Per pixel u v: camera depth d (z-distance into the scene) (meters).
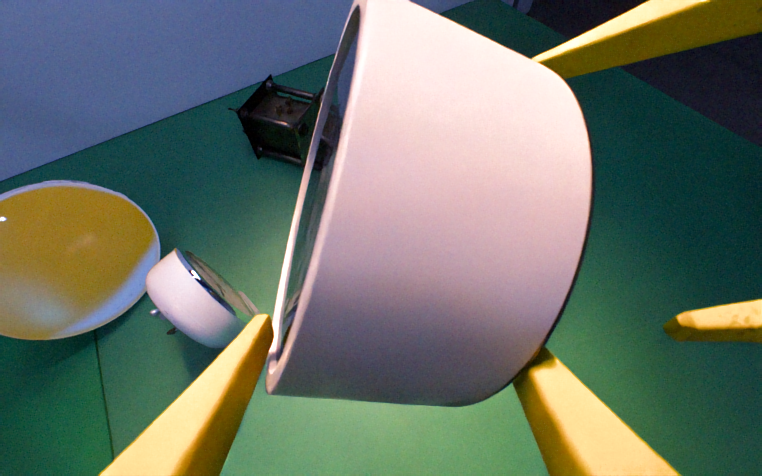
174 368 0.404
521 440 0.367
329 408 0.383
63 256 0.348
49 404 0.380
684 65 2.141
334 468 0.354
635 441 0.054
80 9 0.462
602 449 0.053
